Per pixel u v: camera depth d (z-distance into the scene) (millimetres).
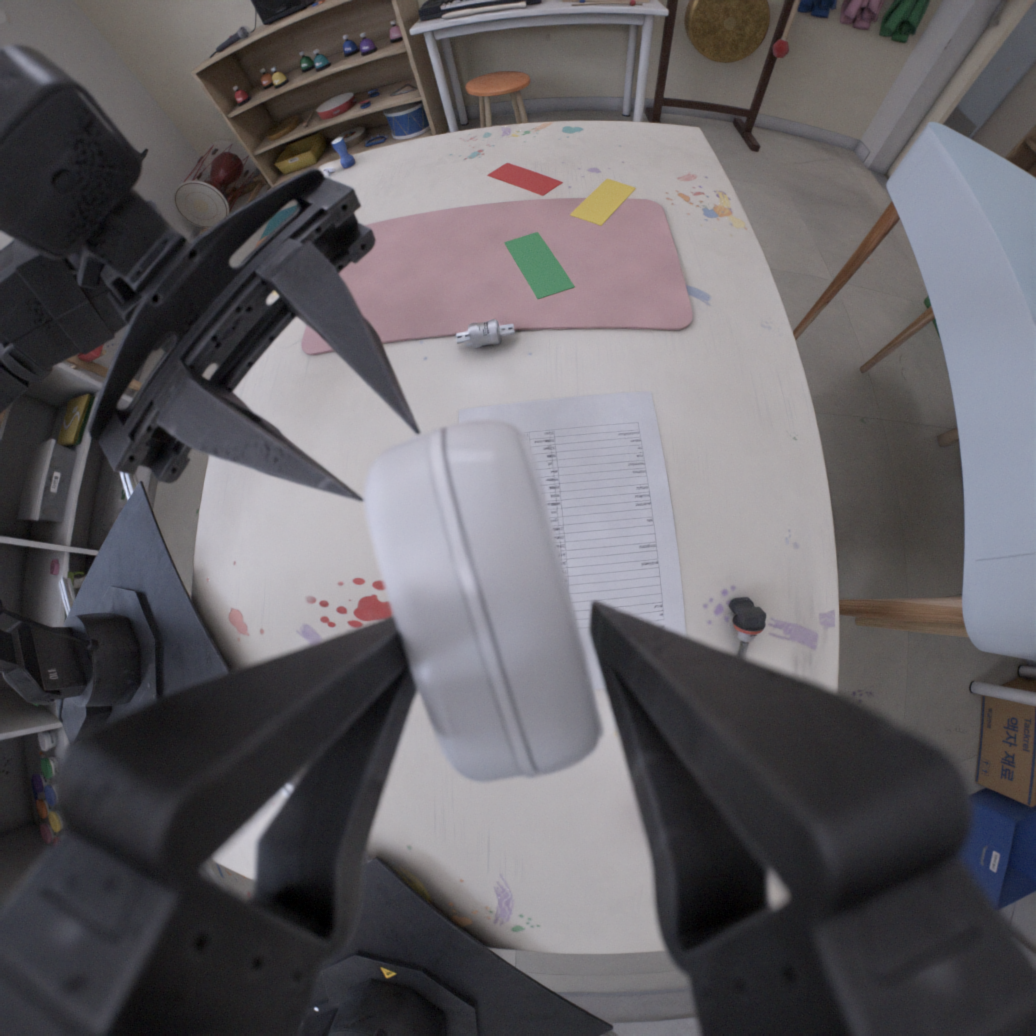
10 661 188
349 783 54
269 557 395
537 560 70
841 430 927
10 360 94
